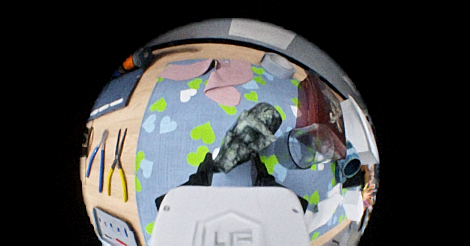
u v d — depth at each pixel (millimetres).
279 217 62
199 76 227
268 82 257
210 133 224
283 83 267
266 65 243
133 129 196
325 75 253
